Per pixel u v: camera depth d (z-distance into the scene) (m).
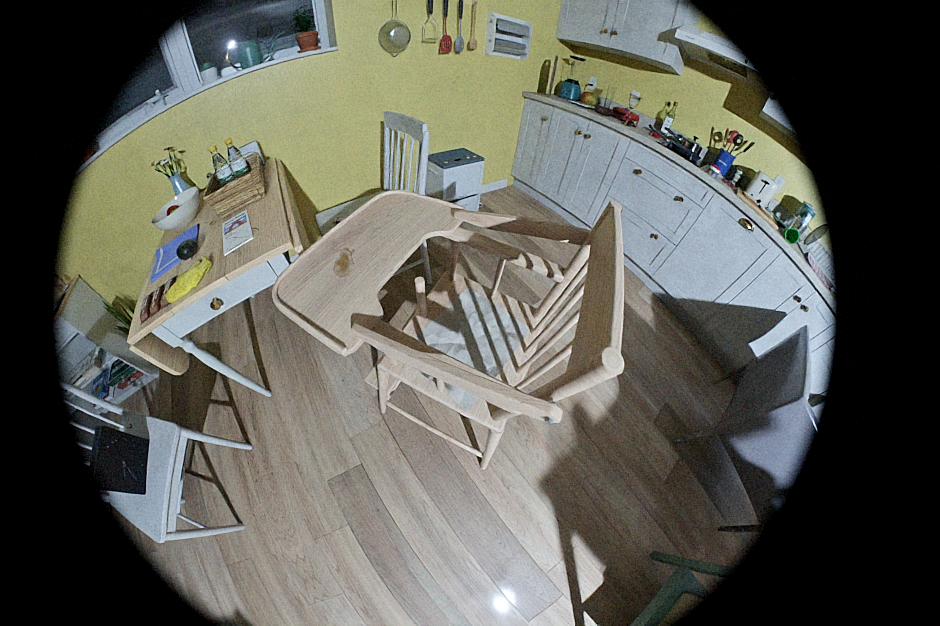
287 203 0.701
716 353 1.111
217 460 0.787
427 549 0.685
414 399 1.053
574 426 0.969
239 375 0.803
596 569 0.579
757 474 0.394
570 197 1.693
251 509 0.691
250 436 0.886
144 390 0.902
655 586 0.458
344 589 0.554
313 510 0.740
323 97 0.908
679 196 0.983
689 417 0.927
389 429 0.973
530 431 0.968
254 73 0.631
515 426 0.983
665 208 1.101
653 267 1.339
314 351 1.171
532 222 0.487
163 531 0.286
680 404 0.978
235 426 0.901
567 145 1.474
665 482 0.755
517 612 0.508
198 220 0.654
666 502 0.696
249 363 1.105
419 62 0.998
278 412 0.973
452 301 0.675
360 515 0.751
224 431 0.876
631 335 1.247
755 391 0.545
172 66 0.409
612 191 1.366
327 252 0.513
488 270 1.515
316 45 0.708
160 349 0.479
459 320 0.639
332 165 1.220
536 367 1.146
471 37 0.979
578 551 0.642
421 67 1.027
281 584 0.516
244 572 0.506
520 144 1.816
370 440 0.938
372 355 1.172
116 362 0.809
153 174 0.603
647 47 0.731
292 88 0.788
